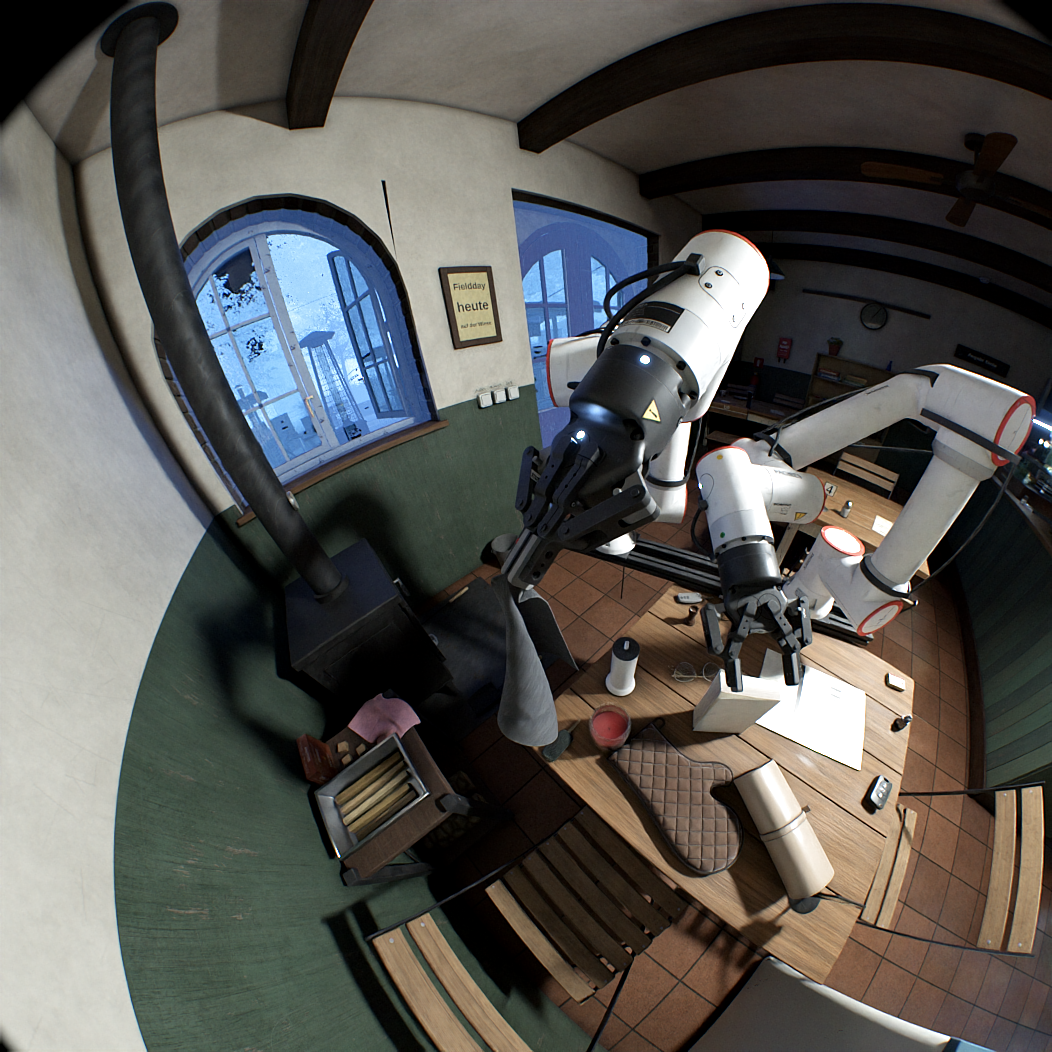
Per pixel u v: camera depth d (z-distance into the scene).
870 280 1.715
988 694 0.790
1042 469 0.707
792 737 0.494
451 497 1.710
